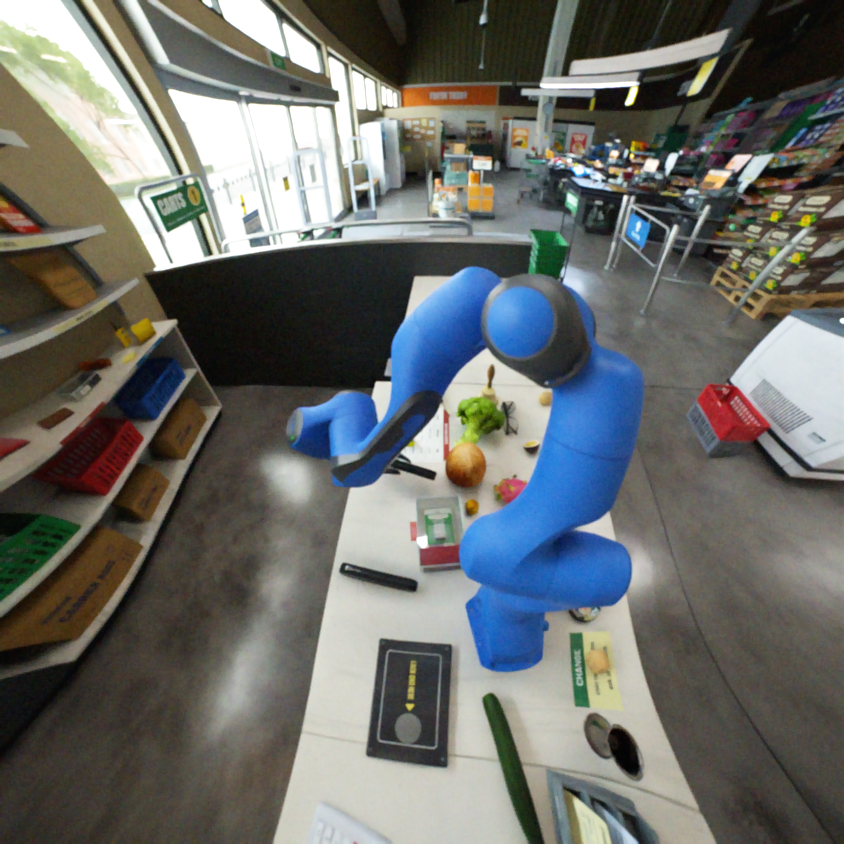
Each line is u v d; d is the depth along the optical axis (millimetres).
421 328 427
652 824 428
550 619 637
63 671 1143
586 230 5045
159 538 1655
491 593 565
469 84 10146
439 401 473
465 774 455
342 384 2471
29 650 1213
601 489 331
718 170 3964
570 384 332
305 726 503
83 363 1383
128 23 1650
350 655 604
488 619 581
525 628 549
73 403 1242
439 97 10560
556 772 449
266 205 3310
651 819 430
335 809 434
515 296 295
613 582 361
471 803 435
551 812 429
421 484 902
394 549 777
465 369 1223
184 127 1976
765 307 3070
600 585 361
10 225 1111
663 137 8787
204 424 2172
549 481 362
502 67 9665
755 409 1752
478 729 496
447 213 2465
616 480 332
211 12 2174
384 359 2260
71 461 1400
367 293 1894
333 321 2057
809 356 1603
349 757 473
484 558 403
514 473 911
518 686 545
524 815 409
